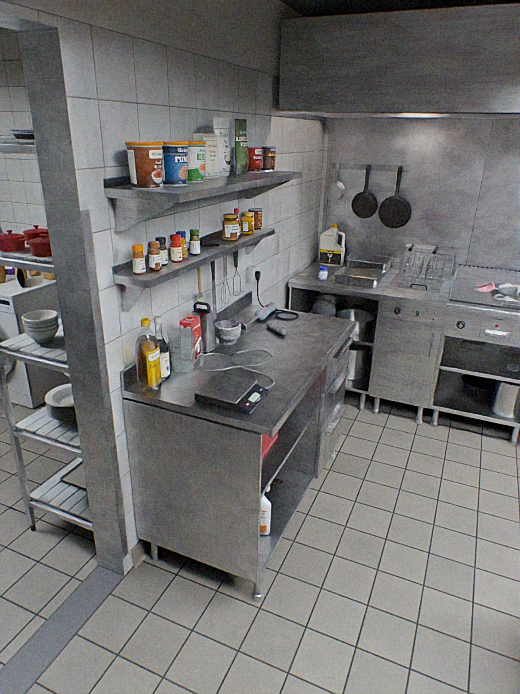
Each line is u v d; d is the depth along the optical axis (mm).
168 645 1931
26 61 1470
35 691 1764
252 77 2494
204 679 1814
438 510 2656
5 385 2144
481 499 2744
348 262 3626
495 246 3489
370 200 3666
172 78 1903
